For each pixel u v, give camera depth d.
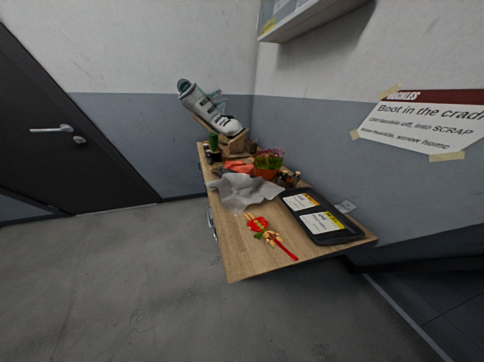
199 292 0.849
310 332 0.715
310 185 0.558
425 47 0.223
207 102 0.621
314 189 0.516
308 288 0.875
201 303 0.805
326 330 0.722
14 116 0.654
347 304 0.812
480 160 0.202
